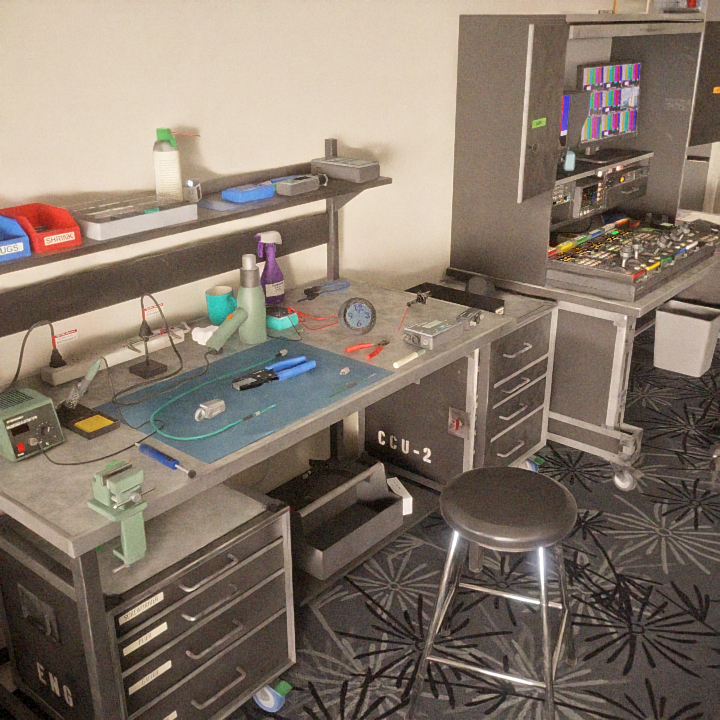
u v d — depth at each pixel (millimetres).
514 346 2957
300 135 2647
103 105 2097
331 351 2235
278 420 1852
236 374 2088
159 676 1855
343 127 2791
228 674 2039
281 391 1994
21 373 2103
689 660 2412
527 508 2005
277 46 2486
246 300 2238
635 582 2743
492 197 3212
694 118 3917
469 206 3290
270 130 2545
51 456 1707
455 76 3202
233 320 2226
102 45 2056
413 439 3021
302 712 2235
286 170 2576
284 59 2519
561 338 3210
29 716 1975
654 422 3813
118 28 2078
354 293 2697
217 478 1667
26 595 1920
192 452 1717
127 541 1511
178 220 2025
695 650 2450
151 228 1971
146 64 2163
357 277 3041
